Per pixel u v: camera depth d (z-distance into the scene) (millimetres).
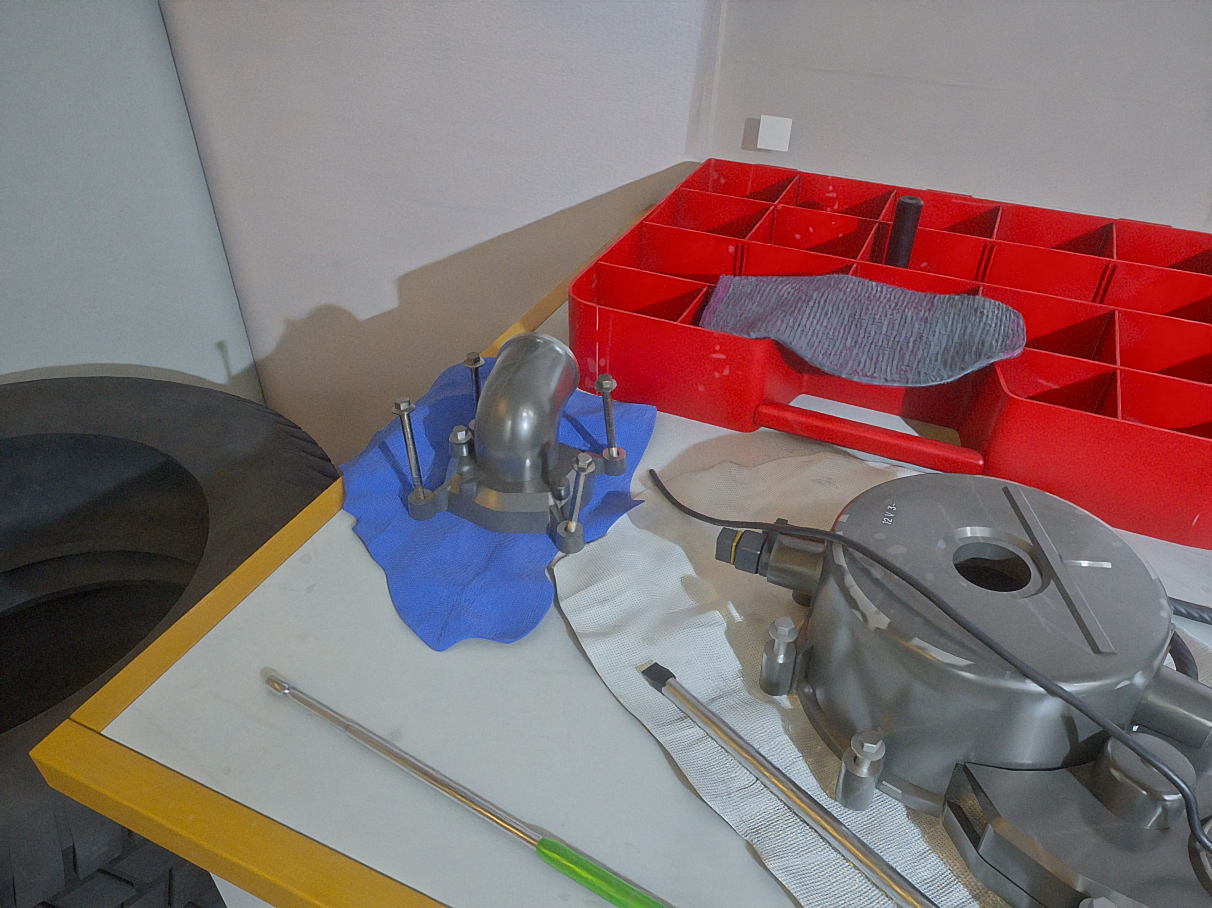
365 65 1018
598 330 618
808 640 422
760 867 364
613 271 667
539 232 1044
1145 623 356
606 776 398
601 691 435
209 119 1163
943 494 429
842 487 555
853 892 355
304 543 521
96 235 1095
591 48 896
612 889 347
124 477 973
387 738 413
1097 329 629
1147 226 737
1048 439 524
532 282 1088
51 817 517
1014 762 354
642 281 661
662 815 383
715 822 380
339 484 564
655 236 735
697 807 386
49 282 1055
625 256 720
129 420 839
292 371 1376
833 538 399
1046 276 708
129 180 1118
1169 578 503
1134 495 521
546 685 438
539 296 1096
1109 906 301
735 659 449
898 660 355
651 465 584
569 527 509
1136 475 514
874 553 380
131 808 384
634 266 745
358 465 570
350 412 1372
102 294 1124
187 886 594
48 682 1025
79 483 968
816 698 416
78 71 1022
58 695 1012
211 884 617
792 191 821
